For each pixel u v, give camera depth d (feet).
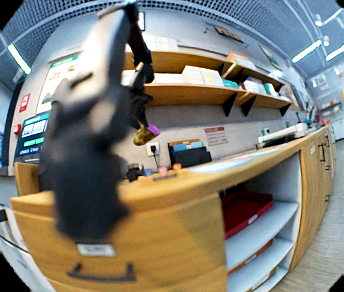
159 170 0.951
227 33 4.512
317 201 1.236
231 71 3.551
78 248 0.346
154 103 2.861
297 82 8.330
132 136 2.597
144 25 3.504
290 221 1.177
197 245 0.547
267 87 3.709
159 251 0.486
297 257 0.833
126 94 0.332
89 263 0.337
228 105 3.340
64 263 0.261
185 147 2.527
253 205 1.682
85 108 0.240
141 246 0.469
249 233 1.040
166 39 2.664
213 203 0.630
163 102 2.908
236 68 3.390
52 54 2.114
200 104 3.359
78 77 0.265
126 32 0.451
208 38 4.480
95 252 0.375
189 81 2.532
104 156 0.222
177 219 0.557
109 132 0.212
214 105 3.504
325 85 8.529
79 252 0.339
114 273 0.366
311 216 1.076
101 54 0.293
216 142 3.177
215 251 0.563
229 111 3.348
